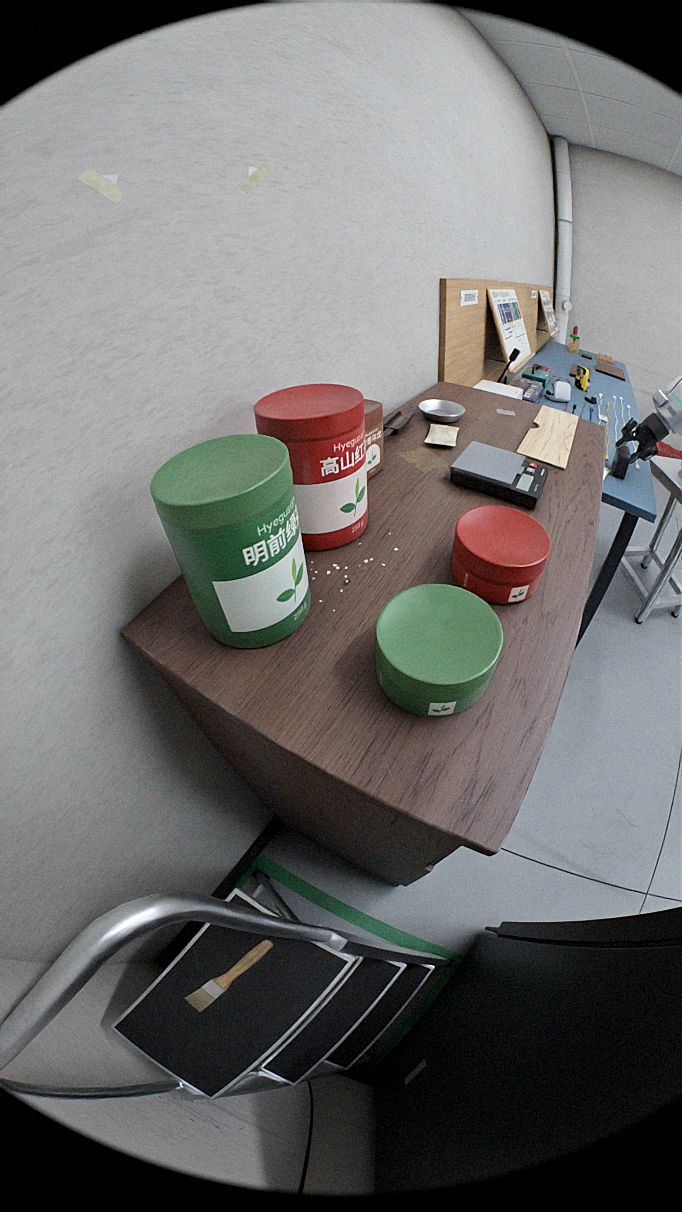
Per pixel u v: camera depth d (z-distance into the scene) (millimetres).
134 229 220
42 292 190
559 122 775
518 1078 163
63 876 404
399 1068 418
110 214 188
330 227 418
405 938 859
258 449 324
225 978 347
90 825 451
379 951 459
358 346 618
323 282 473
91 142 101
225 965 368
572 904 849
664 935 207
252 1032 286
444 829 267
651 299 1788
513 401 839
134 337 298
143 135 134
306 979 360
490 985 501
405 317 701
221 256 321
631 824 992
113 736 465
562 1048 170
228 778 775
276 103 189
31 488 276
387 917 913
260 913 277
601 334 2277
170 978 338
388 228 516
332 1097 326
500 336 1076
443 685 296
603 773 1147
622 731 1244
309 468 404
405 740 322
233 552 306
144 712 508
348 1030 408
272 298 417
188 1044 251
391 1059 497
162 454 398
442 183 557
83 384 278
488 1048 287
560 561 458
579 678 1427
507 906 891
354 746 321
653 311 1850
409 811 280
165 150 168
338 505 445
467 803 280
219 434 458
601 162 1062
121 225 206
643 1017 121
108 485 353
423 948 829
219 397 431
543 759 1223
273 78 143
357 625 407
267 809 1018
